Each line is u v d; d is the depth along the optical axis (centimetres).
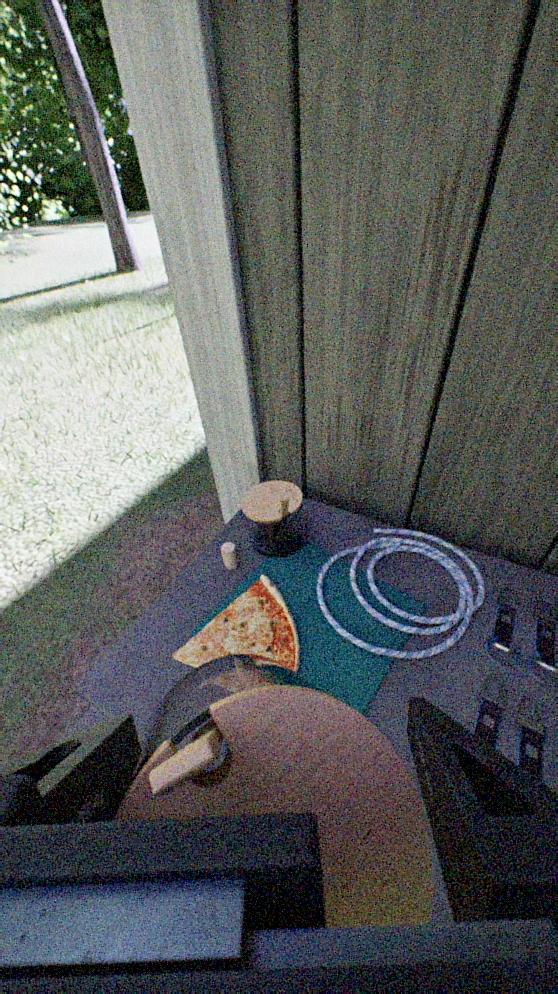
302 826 5.8
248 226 46.1
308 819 5.9
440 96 31.3
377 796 10.7
